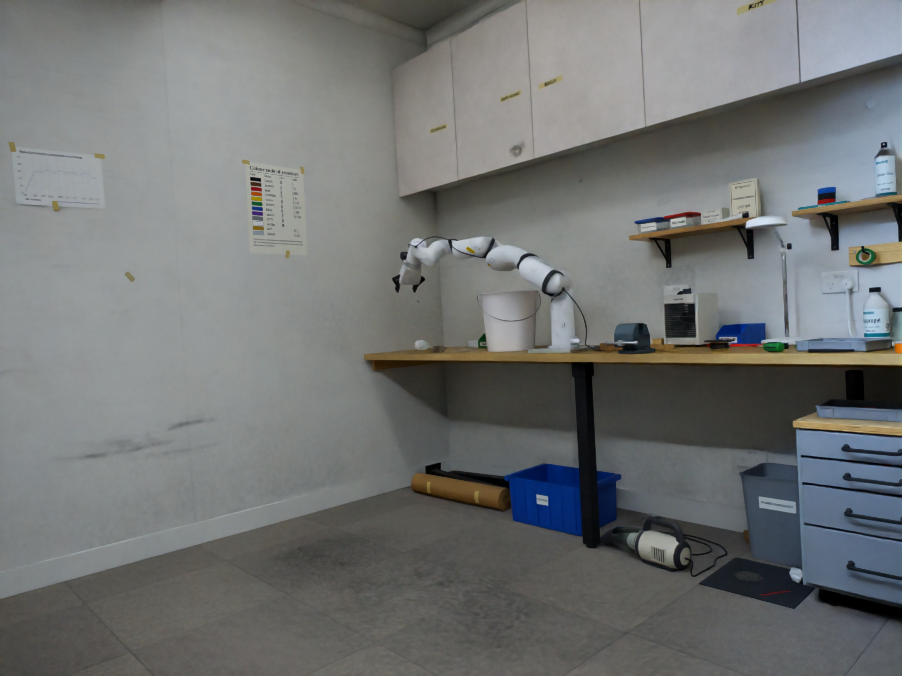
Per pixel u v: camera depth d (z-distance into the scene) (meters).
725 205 2.547
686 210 2.665
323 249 3.253
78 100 2.517
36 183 2.414
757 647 1.698
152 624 2.033
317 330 3.219
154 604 2.185
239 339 2.942
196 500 2.794
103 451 2.550
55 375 2.444
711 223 2.418
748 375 2.519
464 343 3.667
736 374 2.552
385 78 3.544
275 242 3.072
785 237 2.392
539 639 1.804
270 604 2.133
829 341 1.858
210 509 2.834
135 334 2.640
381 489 3.450
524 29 2.878
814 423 1.854
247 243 2.978
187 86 2.807
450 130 3.257
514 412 3.419
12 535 2.341
